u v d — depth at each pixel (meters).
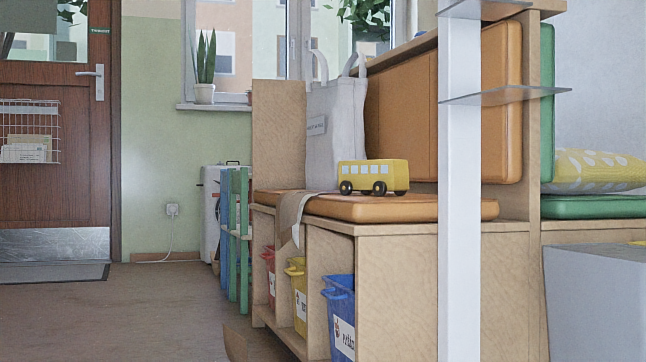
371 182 1.296
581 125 3.109
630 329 0.947
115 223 3.639
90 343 1.855
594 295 1.019
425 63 1.522
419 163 1.555
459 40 1.035
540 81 1.223
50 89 3.580
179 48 3.706
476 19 1.039
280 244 1.552
